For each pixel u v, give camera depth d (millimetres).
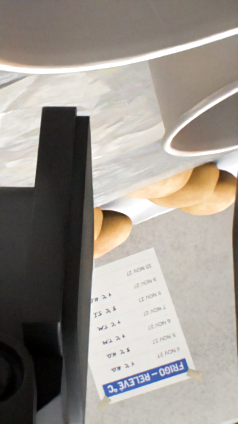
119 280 2511
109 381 2495
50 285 153
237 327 179
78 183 166
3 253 167
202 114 429
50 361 155
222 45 345
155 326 2474
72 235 160
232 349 2414
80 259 157
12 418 143
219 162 1288
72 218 162
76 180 166
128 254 2511
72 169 167
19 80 532
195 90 355
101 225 1287
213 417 2412
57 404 152
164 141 380
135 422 2467
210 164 1143
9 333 158
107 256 2527
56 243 157
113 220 1292
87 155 171
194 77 355
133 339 2487
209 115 431
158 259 2487
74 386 163
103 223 1288
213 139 429
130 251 2510
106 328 2510
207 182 1135
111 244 1298
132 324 2491
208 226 2458
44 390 152
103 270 2526
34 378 147
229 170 1357
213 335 2430
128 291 2502
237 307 179
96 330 2517
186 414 2432
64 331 153
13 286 163
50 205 162
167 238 2486
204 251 2456
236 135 436
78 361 158
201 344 2437
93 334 2518
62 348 154
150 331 2476
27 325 150
